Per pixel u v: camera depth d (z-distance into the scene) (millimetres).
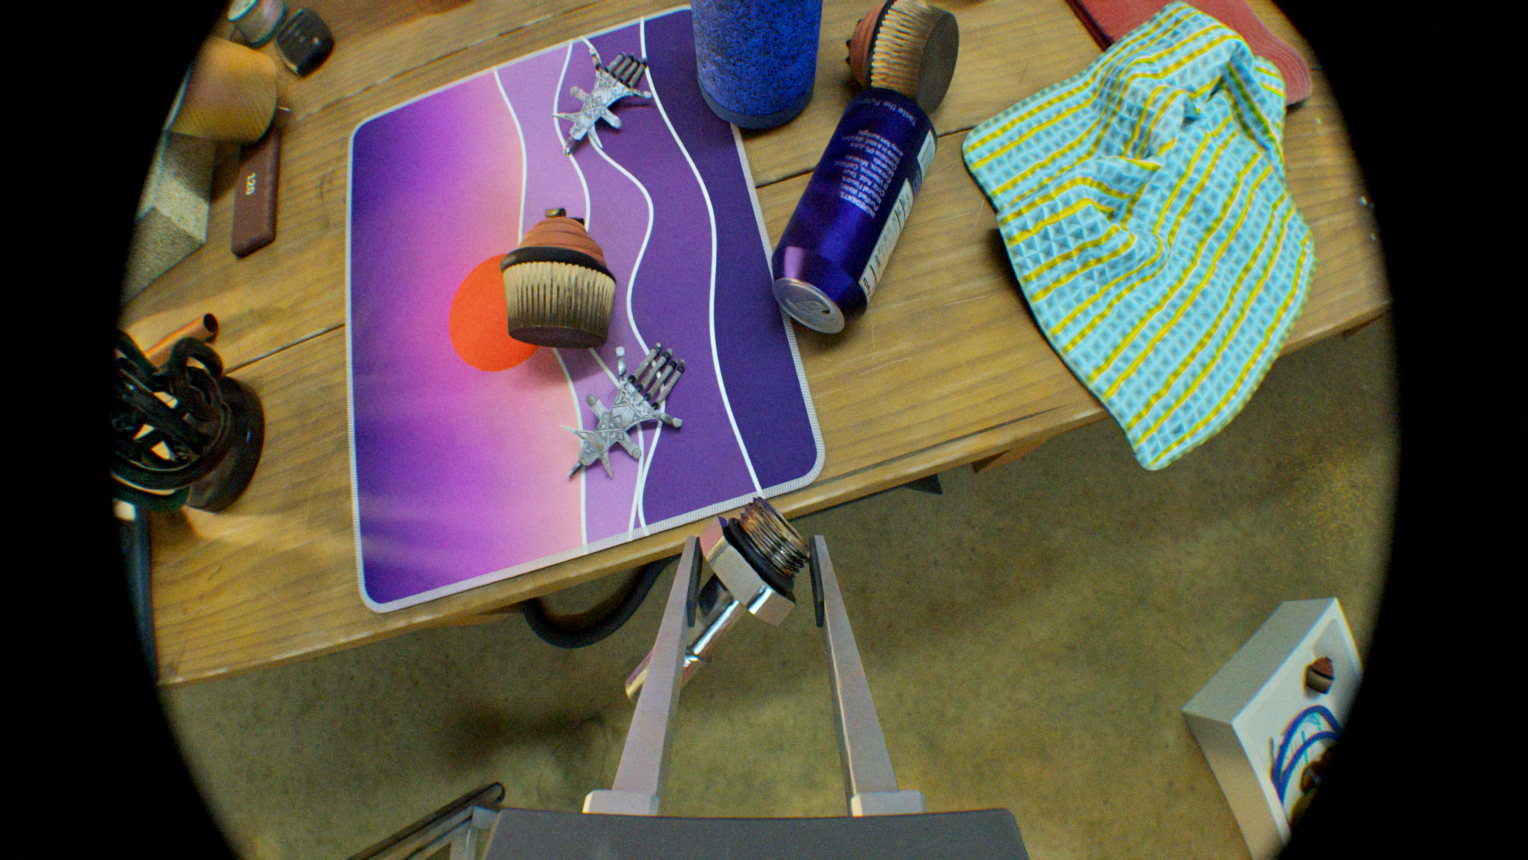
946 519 1190
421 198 378
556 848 87
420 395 342
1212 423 315
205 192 394
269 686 1180
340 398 349
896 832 90
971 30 389
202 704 1174
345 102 411
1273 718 987
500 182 376
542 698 1150
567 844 87
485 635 1187
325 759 1137
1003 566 1161
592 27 409
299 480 338
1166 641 1102
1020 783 1060
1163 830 1014
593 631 1148
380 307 359
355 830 1099
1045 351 329
